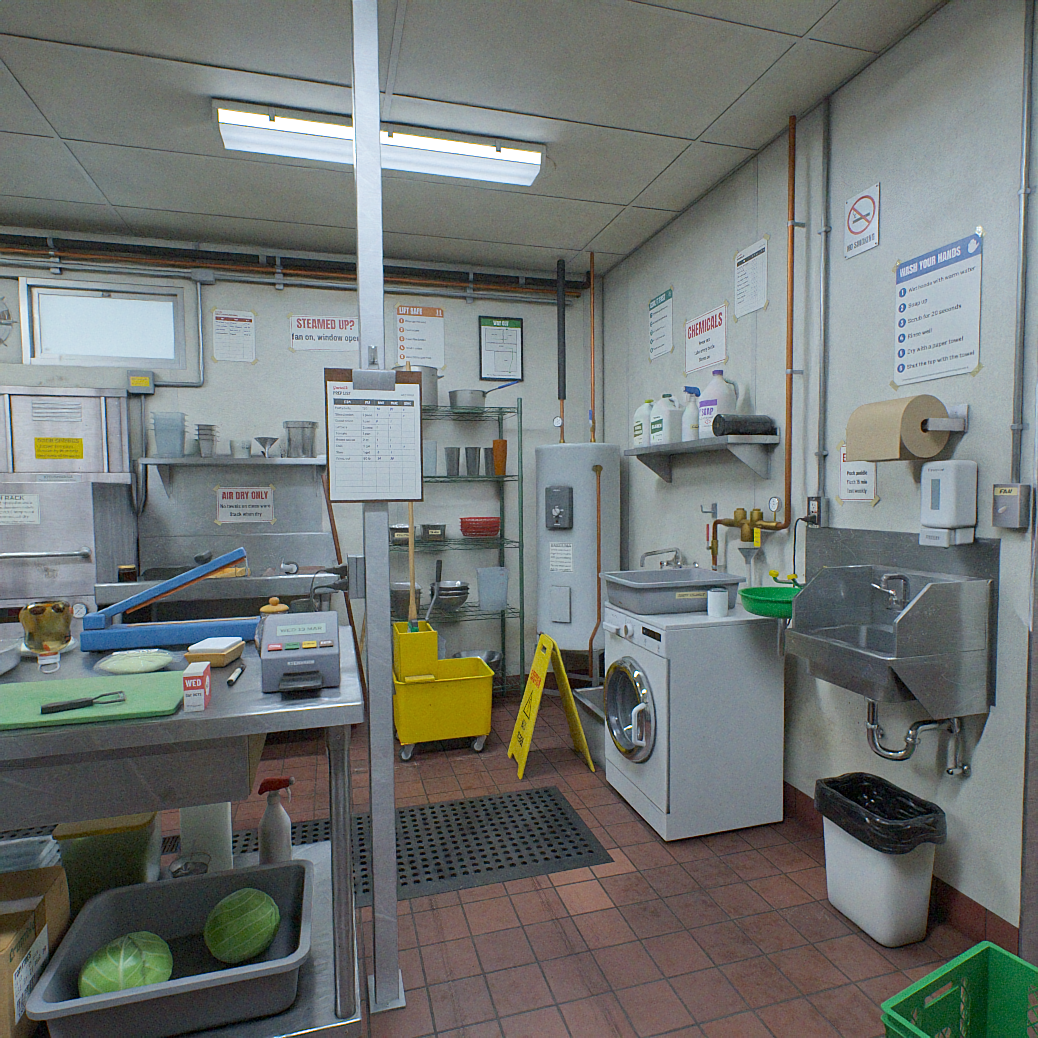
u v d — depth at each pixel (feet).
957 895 6.248
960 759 6.188
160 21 6.261
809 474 8.038
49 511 9.287
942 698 5.729
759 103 7.697
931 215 6.337
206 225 10.999
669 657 7.690
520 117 7.909
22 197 9.870
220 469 11.971
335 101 7.564
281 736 11.460
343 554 12.651
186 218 10.711
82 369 11.296
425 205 10.333
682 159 8.985
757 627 8.004
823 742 7.924
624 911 6.592
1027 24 5.370
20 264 10.973
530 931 6.309
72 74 7.027
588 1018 5.261
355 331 12.501
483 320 13.133
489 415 13.310
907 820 5.870
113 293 11.505
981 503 5.924
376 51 5.044
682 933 6.255
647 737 7.947
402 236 11.565
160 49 6.655
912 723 6.171
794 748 8.429
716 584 8.447
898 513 6.793
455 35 6.496
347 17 6.236
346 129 7.876
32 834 8.153
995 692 5.838
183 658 5.308
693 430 9.725
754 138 8.464
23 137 8.237
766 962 5.860
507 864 7.378
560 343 12.687
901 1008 4.417
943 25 6.164
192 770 4.042
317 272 12.048
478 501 13.334
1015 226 5.571
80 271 11.217
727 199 9.521
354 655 5.337
